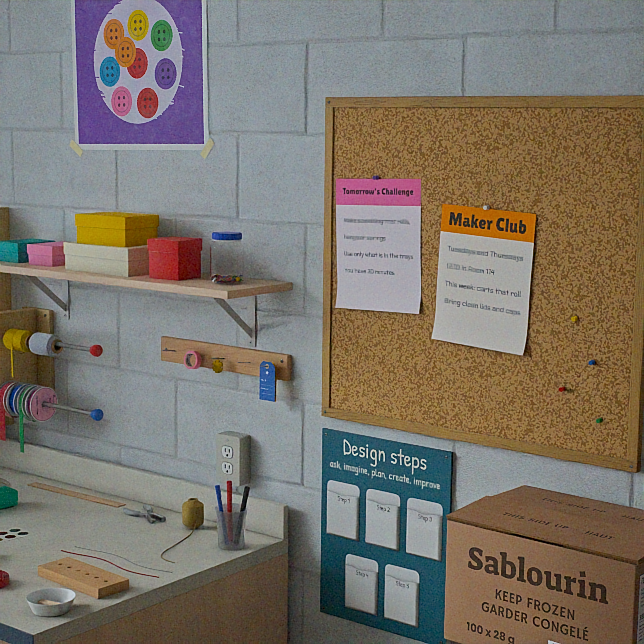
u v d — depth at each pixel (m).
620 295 2.438
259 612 2.947
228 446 3.060
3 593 2.628
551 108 2.482
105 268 3.049
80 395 3.420
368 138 2.749
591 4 2.427
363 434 2.864
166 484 3.205
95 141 3.276
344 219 2.806
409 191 2.699
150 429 3.273
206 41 3.013
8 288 3.537
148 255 3.039
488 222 2.591
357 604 2.909
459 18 2.601
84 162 3.313
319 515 2.967
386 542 2.840
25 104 3.426
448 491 2.732
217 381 3.115
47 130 3.390
